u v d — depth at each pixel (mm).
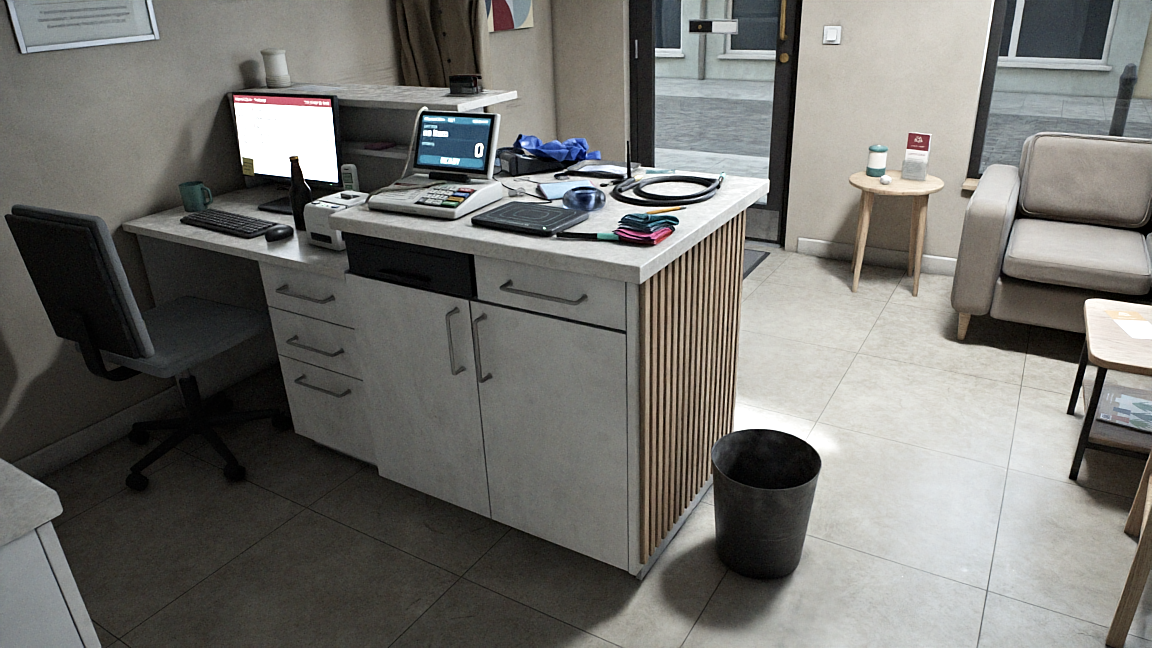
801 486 1844
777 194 4265
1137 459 2380
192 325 2443
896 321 3389
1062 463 2380
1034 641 1754
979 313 3068
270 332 3178
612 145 4614
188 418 2597
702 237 1789
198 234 2418
